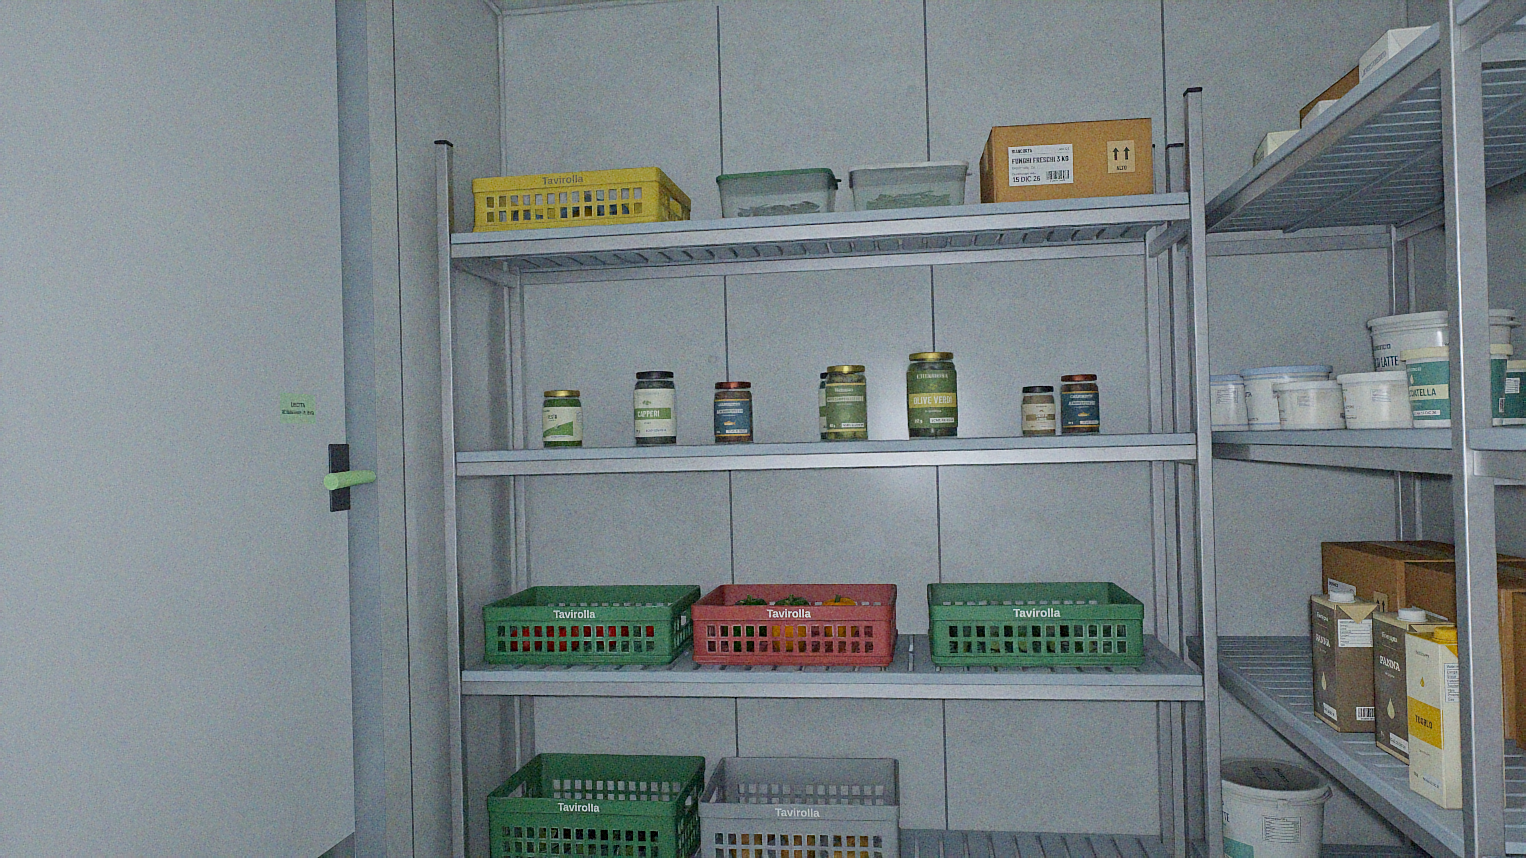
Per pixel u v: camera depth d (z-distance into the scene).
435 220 2.134
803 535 2.390
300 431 1.729
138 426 1.369
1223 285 2.264
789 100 2.397
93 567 1.288
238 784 1.549
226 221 1.556
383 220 1.922
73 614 1.255
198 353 1.487
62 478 1.244
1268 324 2.251
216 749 1.503
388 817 1.882
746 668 2.027
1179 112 2.277
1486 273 1.067
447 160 2.072
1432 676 1.202
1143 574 2.286
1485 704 1.066
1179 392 2.233
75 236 1.274
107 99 1.331
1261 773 2.077
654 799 2.438
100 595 1.297
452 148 2.223
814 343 2.388
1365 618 1.489
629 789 2.446
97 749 1.286
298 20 1.756
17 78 1.197
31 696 1.193
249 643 1.583
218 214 1.539
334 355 1.837
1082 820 2.302
